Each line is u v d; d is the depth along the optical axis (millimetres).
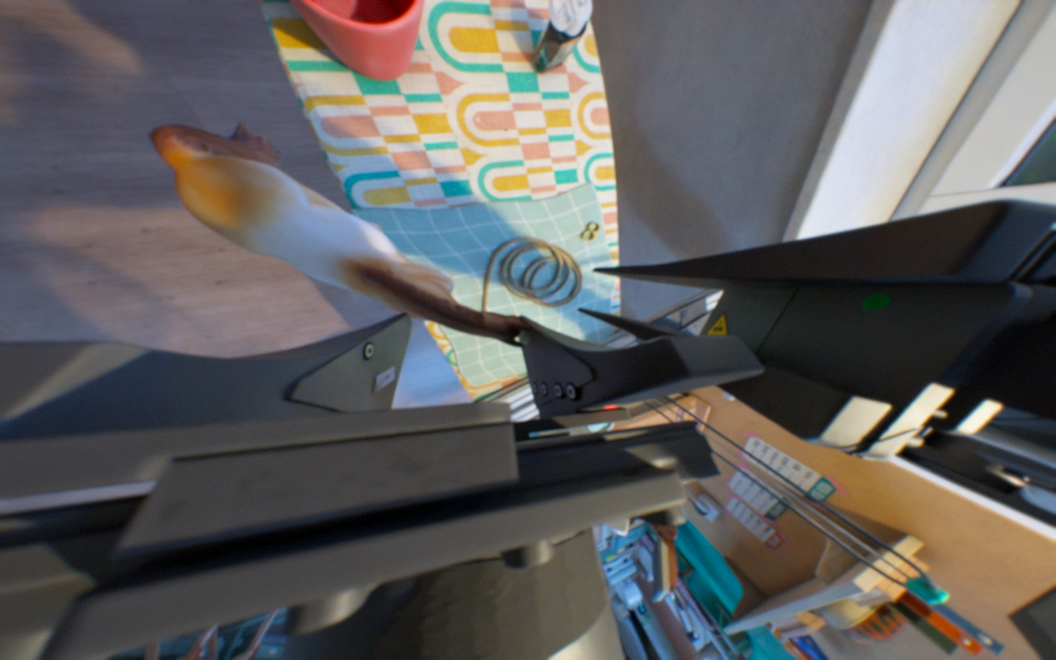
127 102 668
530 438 103
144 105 679
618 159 826
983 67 399
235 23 664
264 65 713
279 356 55
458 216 334
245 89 722
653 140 690
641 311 1023
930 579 251
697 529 1300
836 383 73
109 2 594
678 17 532
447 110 279
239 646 1869
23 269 748
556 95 306
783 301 102
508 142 313
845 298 79
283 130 785
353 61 219
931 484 461
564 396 90
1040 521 195
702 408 901
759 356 104
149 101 679
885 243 61
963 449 236
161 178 751
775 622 727
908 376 59
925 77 371
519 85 289
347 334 84
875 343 68
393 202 304
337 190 899
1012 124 387
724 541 1123
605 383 64
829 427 62
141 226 785
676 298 832
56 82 621
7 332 800
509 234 369
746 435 788
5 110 617
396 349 112
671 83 594
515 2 256
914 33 327
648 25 590
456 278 375
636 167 775
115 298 844
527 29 269
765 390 78
